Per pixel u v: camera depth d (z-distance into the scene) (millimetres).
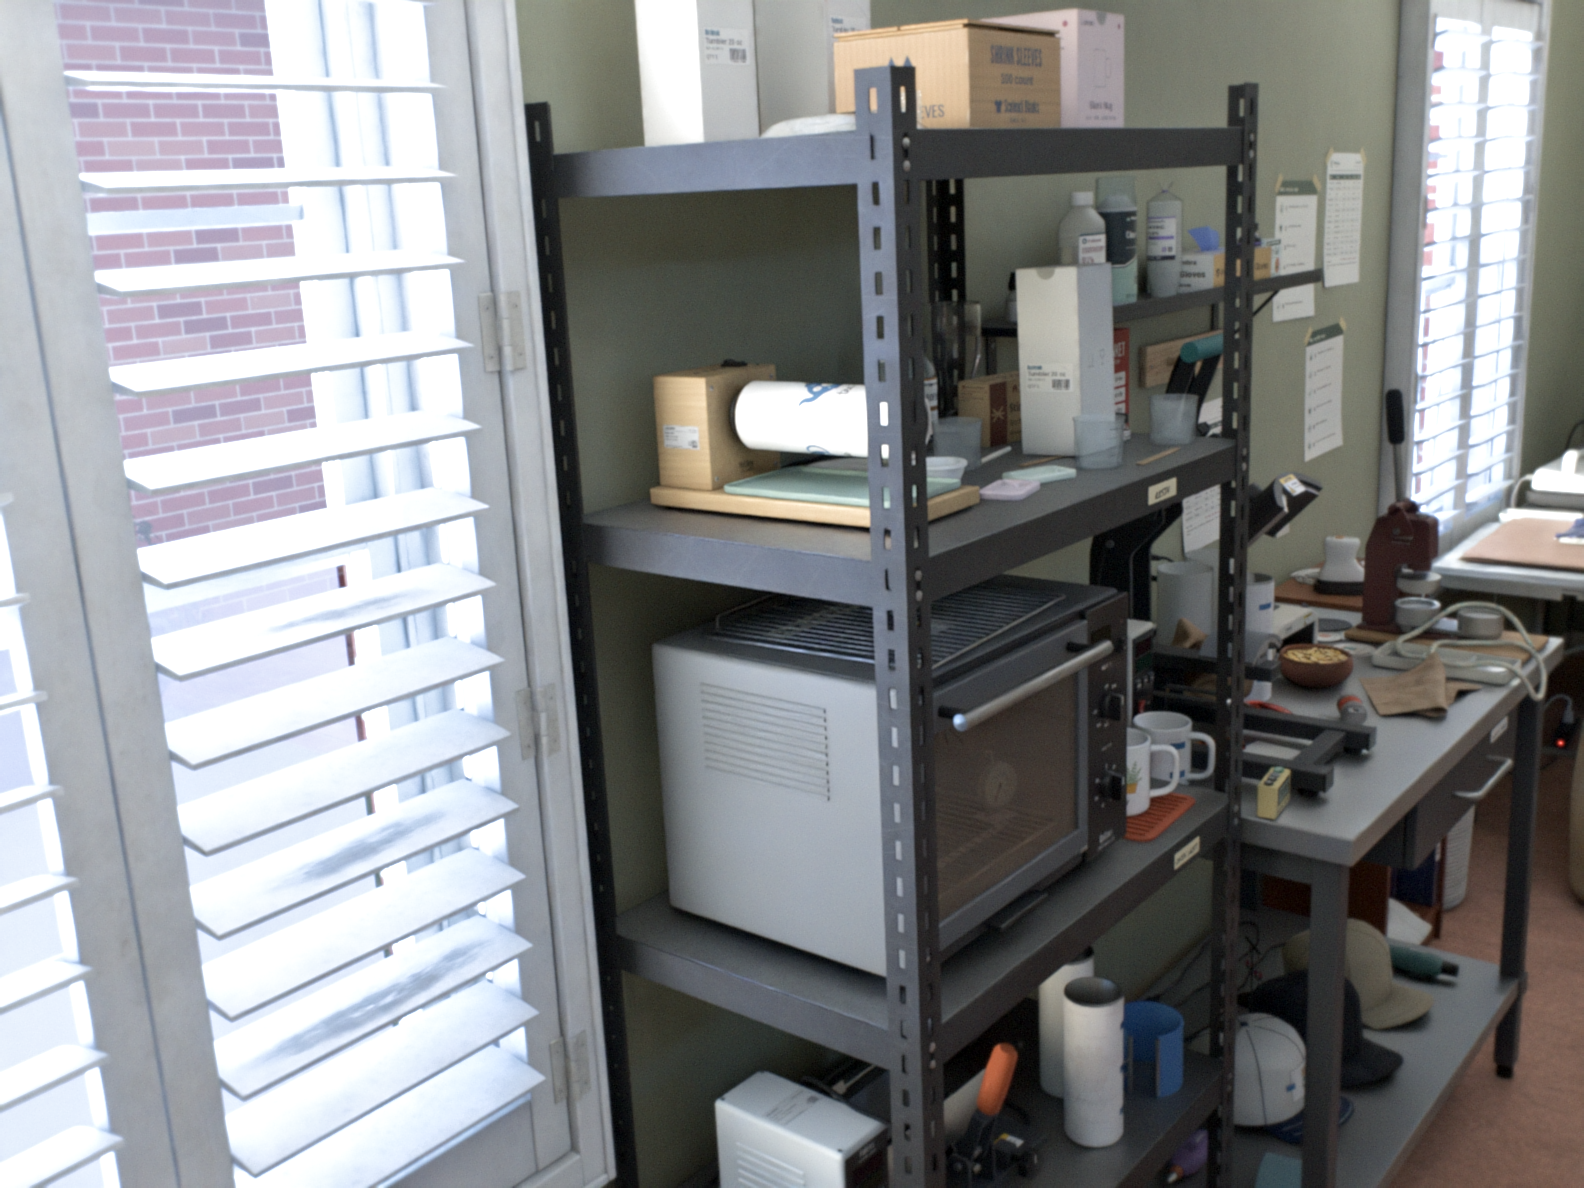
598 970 1828
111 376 1285
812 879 1665
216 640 1381
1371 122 3507
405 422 1520
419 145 1502
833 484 1682
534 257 1573
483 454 1575
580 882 1738
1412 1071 2695
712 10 1553
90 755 1290
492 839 1675
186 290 1276
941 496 1605
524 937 1699
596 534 1668
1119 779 1867
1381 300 3693
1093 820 1870
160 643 1369
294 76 1563
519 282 1570
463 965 1621
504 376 1580
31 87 1191
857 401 1593
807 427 1627
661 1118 1993
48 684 1256
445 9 1476
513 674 1641
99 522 1273
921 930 1513
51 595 1249
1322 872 2101
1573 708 5047
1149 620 2428
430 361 1634
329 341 1487
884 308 1370
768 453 1764
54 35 1199
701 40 1547
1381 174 3595
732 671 1671
